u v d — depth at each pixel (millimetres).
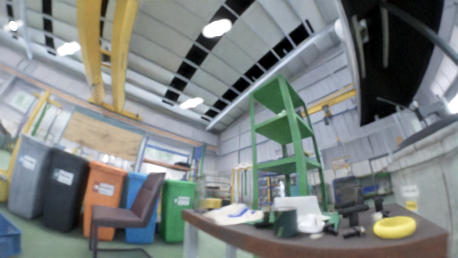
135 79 6626
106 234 795
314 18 4585
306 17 4601
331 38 5361
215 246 1330
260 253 167
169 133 8721
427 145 348
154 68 6328
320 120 5490
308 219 197
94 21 2149
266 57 6576
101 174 998
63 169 696
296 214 190
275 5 4262
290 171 932
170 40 5232
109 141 1589
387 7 511
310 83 6394
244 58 6576
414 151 456
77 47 3640
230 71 7214
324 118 3697
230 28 5159
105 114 5925
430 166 291
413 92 904
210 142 11428
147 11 3829
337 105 5040
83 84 5256
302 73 7002
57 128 3725
